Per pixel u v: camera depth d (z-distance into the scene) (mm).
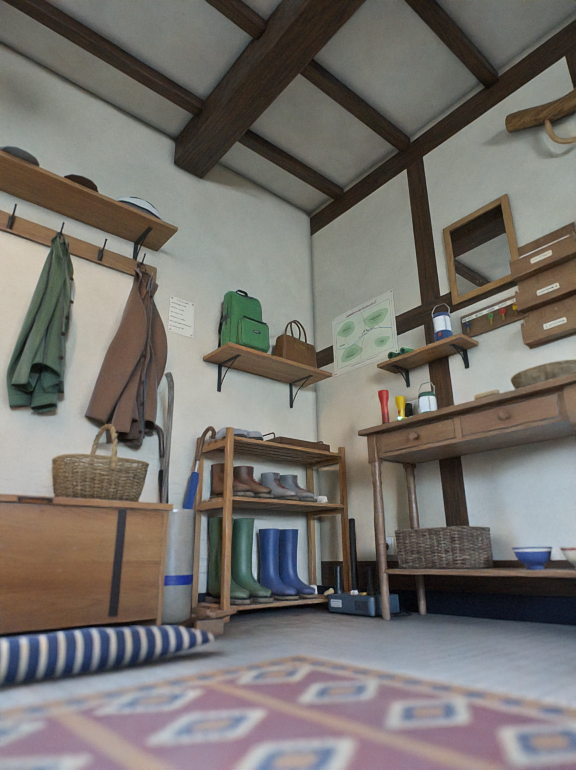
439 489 2377
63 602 1618
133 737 735
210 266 2918
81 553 1691
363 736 725
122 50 2459
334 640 1588
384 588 2106
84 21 2334
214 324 2826
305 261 3494
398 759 641
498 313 2306
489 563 1993
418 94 2732
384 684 1016
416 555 2044
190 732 753
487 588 2104
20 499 1588
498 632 1697
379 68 2582
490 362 2303
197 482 2322
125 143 2750
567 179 2192
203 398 2649
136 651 1247
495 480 2172
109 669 1217
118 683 1078
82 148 2565
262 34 2337
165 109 2799
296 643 1544
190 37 2414
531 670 1139
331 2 2082
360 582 2629
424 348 2413
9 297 2141
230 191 3189
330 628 1854
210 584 2304
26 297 2187
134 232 2534
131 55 2488
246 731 753
